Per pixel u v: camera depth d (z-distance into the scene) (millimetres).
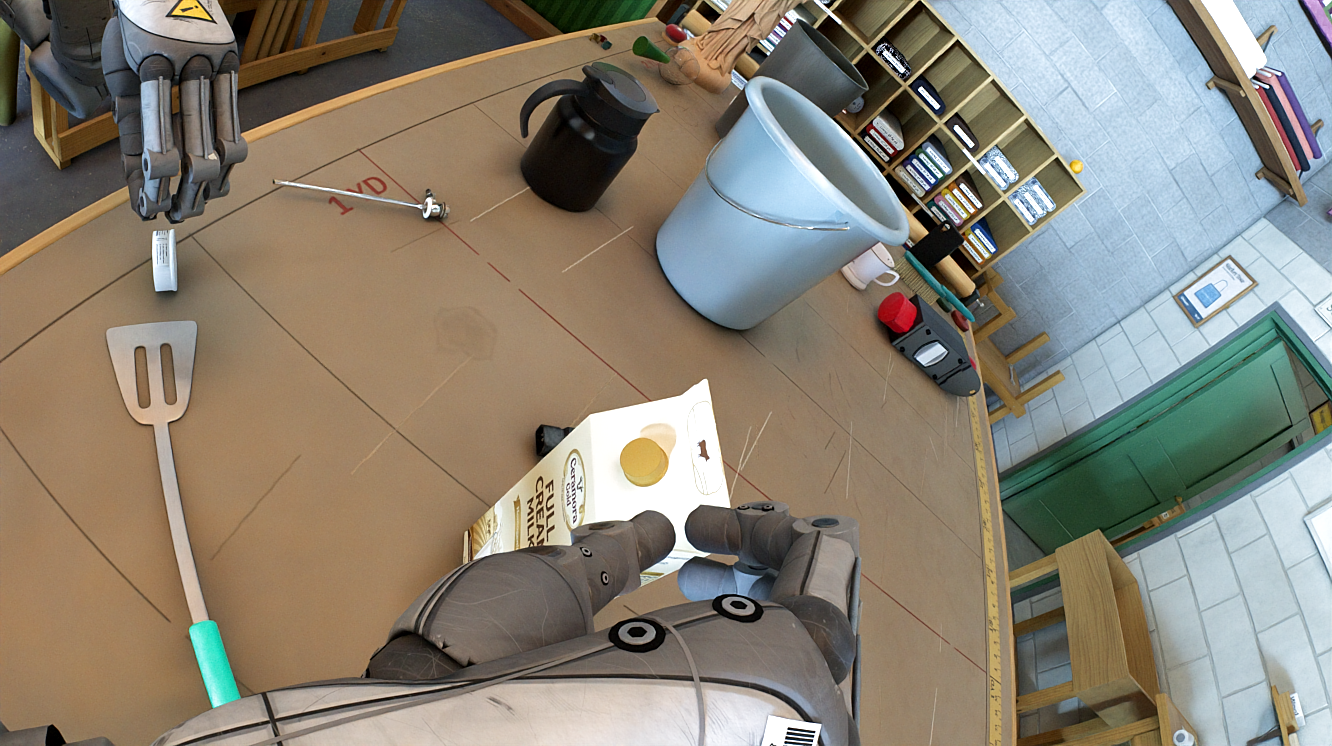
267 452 377
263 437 381
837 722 83
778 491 708
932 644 729
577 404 593
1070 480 3094
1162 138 2551
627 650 76
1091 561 1932
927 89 2446
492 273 618
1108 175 2799
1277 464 1746
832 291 1141
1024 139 2765
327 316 468
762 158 652
